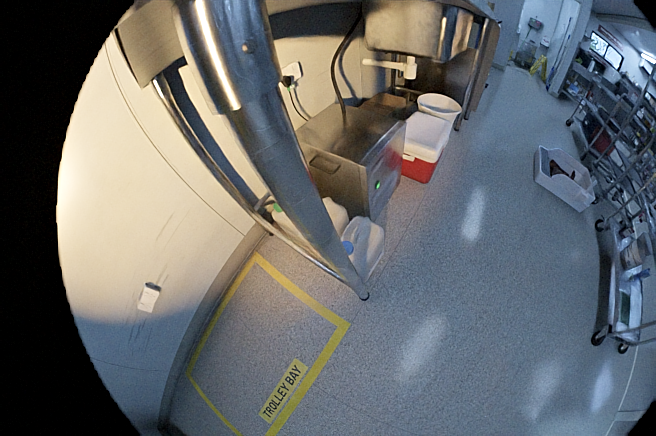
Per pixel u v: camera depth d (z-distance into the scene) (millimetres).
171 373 349
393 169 829
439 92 1330
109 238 153
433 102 1208
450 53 560
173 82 233
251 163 99
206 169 483
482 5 268
